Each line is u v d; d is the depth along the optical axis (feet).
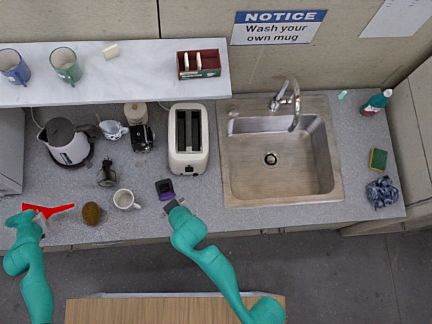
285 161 6.594
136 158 5.798
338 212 5.878
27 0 3.821
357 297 8.539
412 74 5.804
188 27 4.467
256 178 6.472
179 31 4.524
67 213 5.508
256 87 6.085
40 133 5.066
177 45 4.602
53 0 3.853
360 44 5.151
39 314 3.535
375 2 4.338
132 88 4.415
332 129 6.195
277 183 6.484
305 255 8.663
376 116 6.339
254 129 6.558
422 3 4.413
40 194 5.539
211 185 5.801
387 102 5.882
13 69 4.008
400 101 6.146
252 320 3.612
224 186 5.802
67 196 5.567
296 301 8.399
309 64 5.540
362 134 6.236
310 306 8.400
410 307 8.591
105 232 5.491
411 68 5.941
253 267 8.494
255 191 6.416
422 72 5.574
